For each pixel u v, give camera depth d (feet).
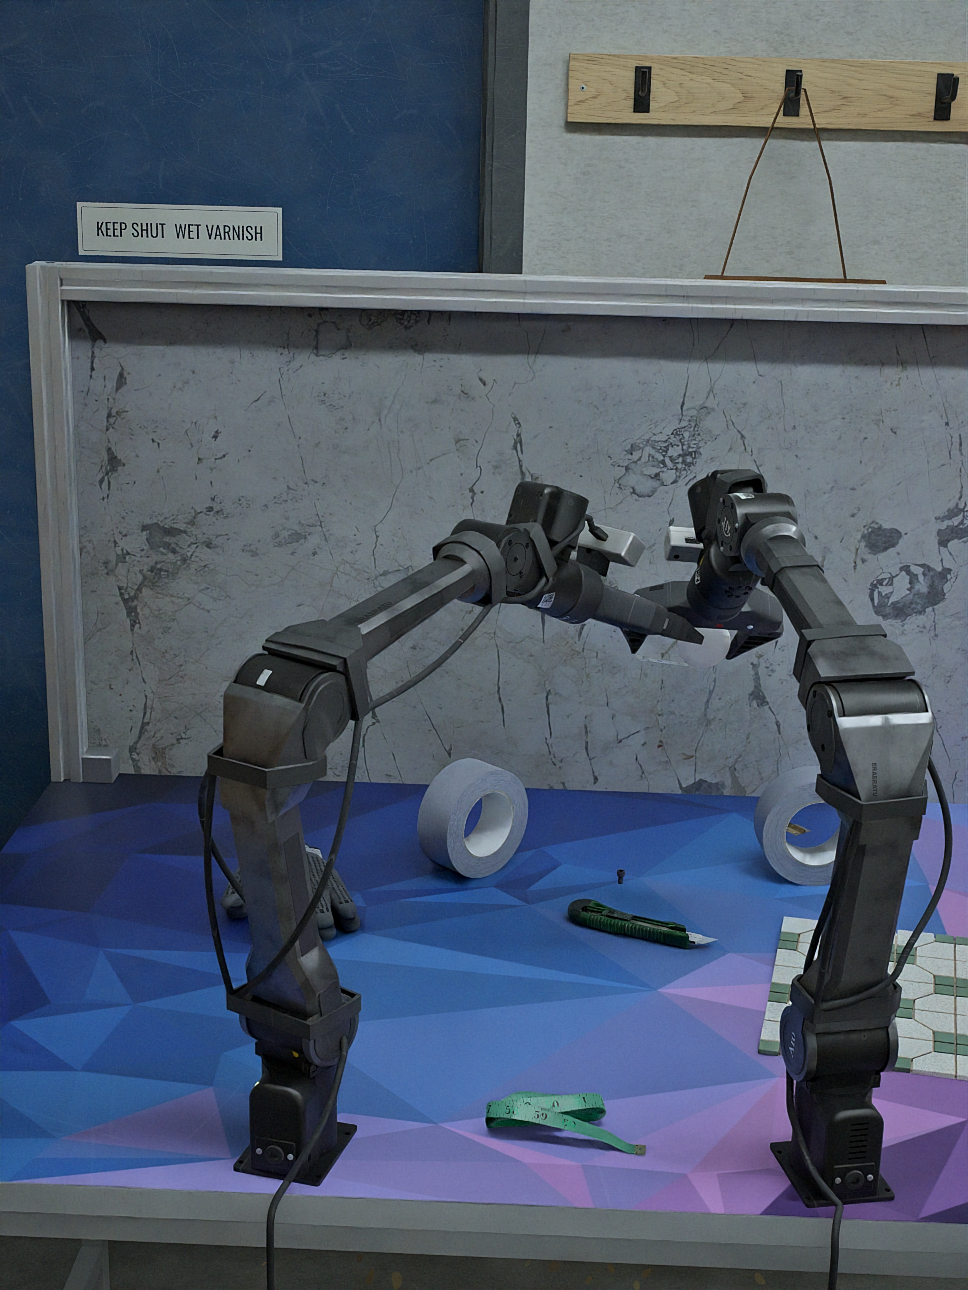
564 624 7.883
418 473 7.719
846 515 7.695
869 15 8.340
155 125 8.997
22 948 6.562
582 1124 5.452
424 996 6.293
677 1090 5.755
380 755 8.091
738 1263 5.230
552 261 8.736
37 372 7.531
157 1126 5.498
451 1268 9.791
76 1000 6.213
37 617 9.764
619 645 7.900
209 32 8.857
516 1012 6.202
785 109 8.409
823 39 8.381
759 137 8.520
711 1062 5.920
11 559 9.680
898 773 4.848
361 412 7.655
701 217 8.638
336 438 7.691
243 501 7.785
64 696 7.965
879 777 4.836
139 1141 5.421
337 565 7.849
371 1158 5.364
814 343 7.496
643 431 7.629
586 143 8.572
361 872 7.233
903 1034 6.082
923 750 4.866
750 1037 6.078
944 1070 5.869
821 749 4.918
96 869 7.205
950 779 8.013
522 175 8.608
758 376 7.544
